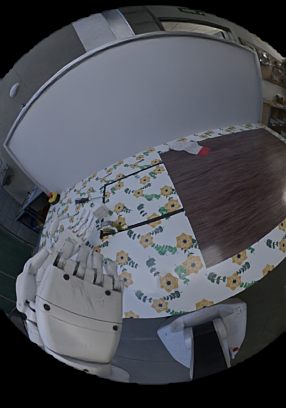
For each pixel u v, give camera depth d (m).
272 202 0.241
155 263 0.273
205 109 0.481
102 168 0.655
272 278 0.446
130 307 0.206
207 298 0.177
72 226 0.308
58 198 0.648
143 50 0.217
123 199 0.448
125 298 0.226
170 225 0.327
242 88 0.348
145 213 0.379
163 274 0.249
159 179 0.453
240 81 0.313
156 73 0.322
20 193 1.333
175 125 0.543
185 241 0.286
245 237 0.229
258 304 0.363
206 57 0.236
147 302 0.209
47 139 0.410
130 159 0.618
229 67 0.256
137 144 0.592
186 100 0.440
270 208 0.235
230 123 0.550
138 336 0.494
